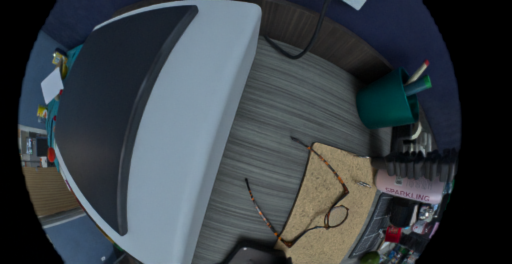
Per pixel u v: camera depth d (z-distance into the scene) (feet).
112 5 0.357
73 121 0.199
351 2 0.213
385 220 0.412
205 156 0.233
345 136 0.521
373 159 0.466
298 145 0.519
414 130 0.326
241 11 0.267
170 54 0.249
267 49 0.580
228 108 0.292
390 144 0.508
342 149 0.513
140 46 0.220
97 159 0.185
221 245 0.457
